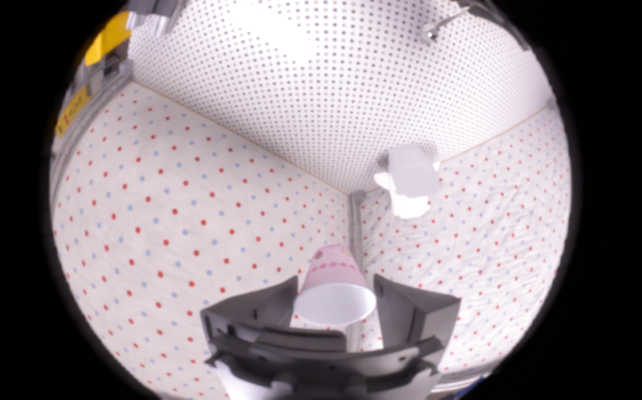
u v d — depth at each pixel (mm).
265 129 419
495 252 208
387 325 63
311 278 102
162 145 261
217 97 318
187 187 288
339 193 686
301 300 107
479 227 285
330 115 370
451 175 418
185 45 175
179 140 297
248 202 388
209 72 253
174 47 167
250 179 415
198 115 350
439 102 275
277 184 474
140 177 208
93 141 100
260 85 301
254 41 207
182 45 172
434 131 357
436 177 318
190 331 163
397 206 469
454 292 265
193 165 312
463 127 312
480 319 138
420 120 338
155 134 250
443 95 254
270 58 245
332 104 341
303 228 483
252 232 367
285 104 348
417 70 225
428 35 145
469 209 332
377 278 97
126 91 172
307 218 509
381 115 351
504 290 121
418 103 297
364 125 386
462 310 209
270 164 481
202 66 235
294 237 448
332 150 482
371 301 94
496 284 158
